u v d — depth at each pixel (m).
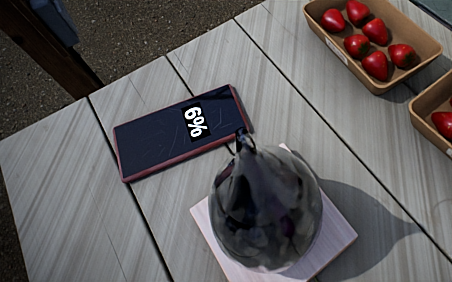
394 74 0.467
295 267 0.335
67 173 0.423
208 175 0.411
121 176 0.406
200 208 0.370
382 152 0.413
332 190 0.393
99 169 0.423
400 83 0.463
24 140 0.452
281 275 0.332
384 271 0.348
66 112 0.471
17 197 0.412
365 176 0.399
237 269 0.337
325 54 0.497
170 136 0.429
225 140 0.425
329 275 0.348
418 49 0.476
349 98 0.455
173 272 0.358
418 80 0.464
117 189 0.408
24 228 0.392
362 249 0.359
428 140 0.418
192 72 0.495
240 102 0.463
